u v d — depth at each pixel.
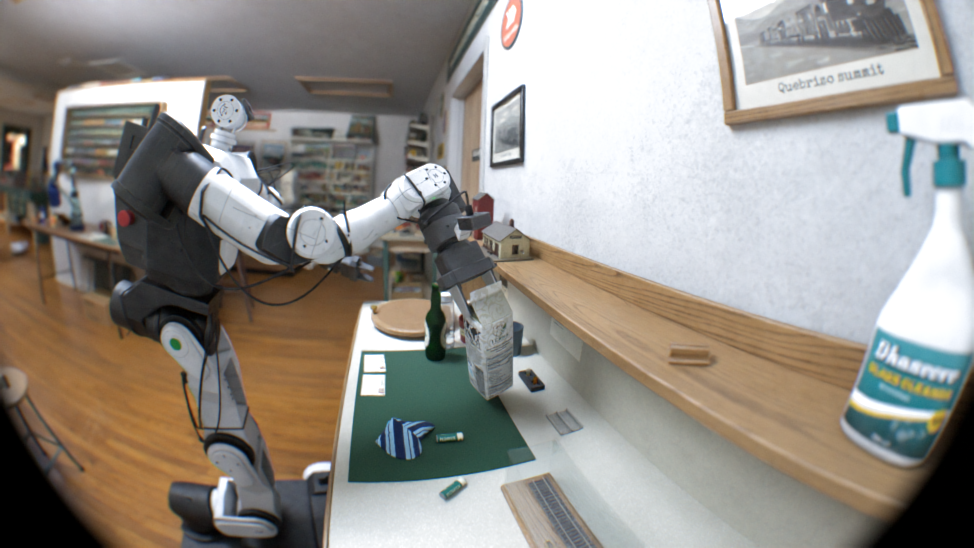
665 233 0.462
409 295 2.697
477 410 0.536
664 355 0.301
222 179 0.353
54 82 1.584
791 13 0.234
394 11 2.127
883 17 0.119
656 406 0.377
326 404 1.350
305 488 0.633
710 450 0.253
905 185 0.092
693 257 0.400
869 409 0.066
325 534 0.189
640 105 0.533
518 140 1.099
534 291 0.573
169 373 1.048
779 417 0.140
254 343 1.781
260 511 0.381
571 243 0.745
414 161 4.876
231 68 2.904
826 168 0.214
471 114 2.293
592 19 0.676
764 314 0.269
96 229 1.262
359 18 2.193
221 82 3.326
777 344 0.224
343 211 0.488
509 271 0.715
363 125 5.557
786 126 0.266
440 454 0.399
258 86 3.702
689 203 0.419
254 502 0.386
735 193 0.340
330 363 1.796
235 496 0.427
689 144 0.423
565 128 0.801
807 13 0.212
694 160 0.413
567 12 0.789
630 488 0.295
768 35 0.273
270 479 0.493
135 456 0.380
